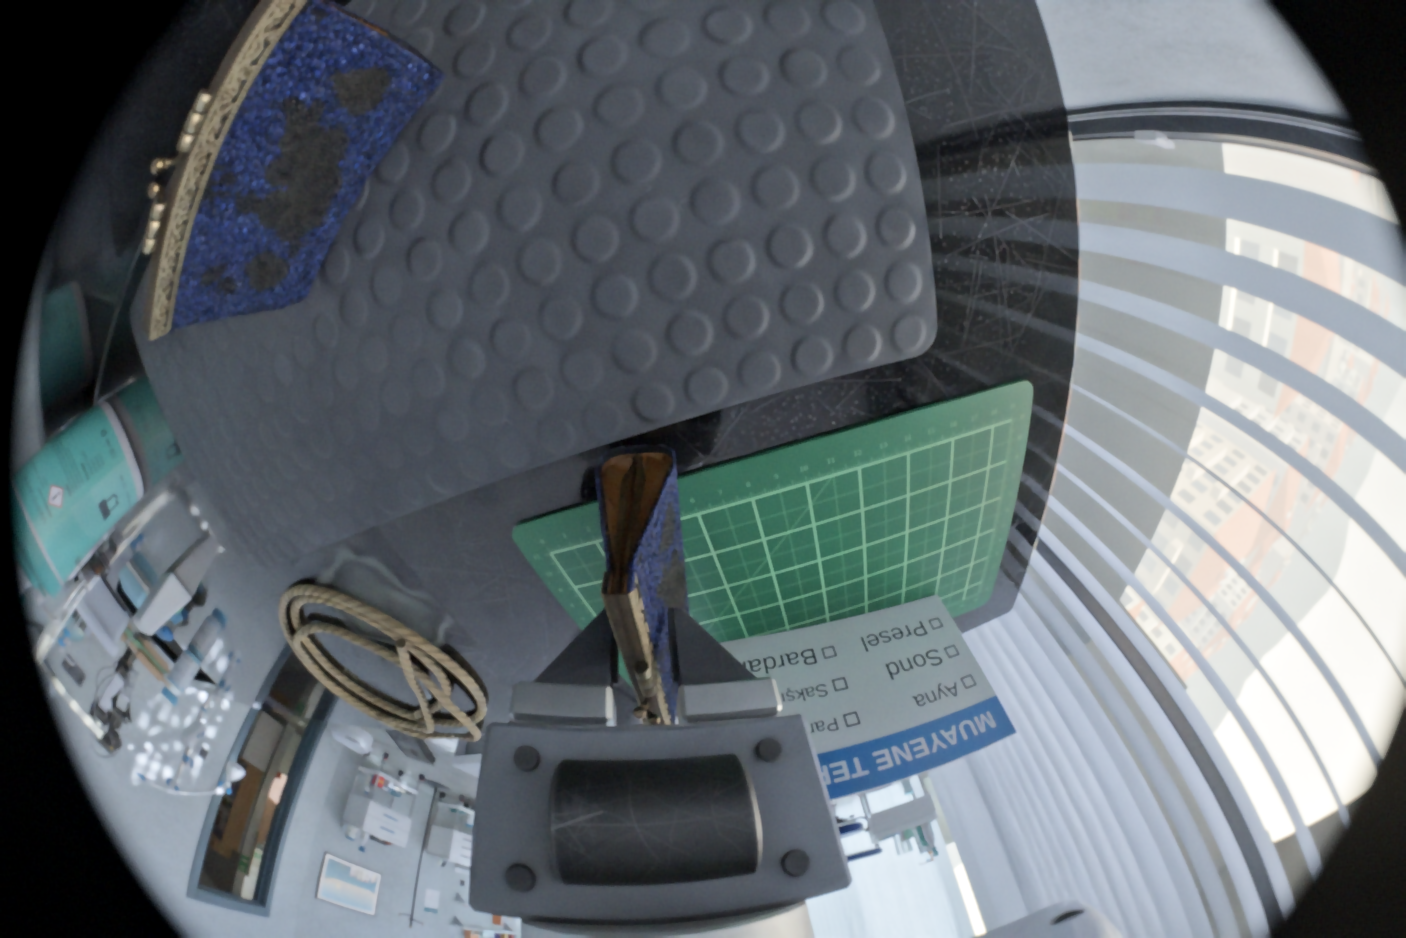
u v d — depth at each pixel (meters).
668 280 0.127
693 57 0.086
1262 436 0.253
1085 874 0.574
